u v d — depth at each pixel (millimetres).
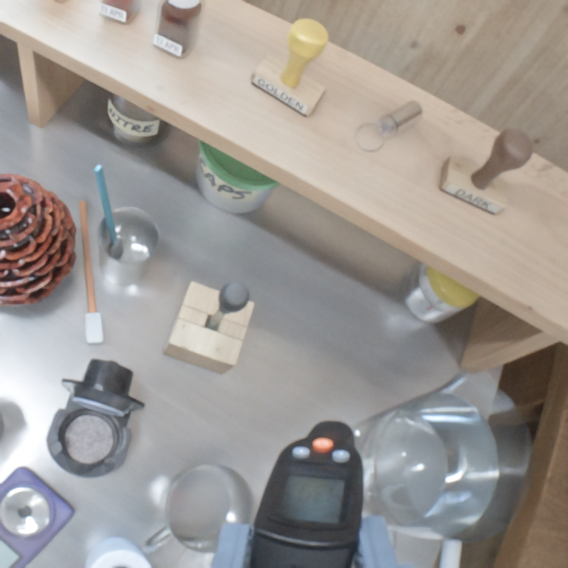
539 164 356
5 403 415
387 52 510
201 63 424
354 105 396
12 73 625
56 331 452
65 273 445
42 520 330
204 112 396
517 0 381
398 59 507
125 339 446
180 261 487
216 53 430
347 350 427
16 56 641
